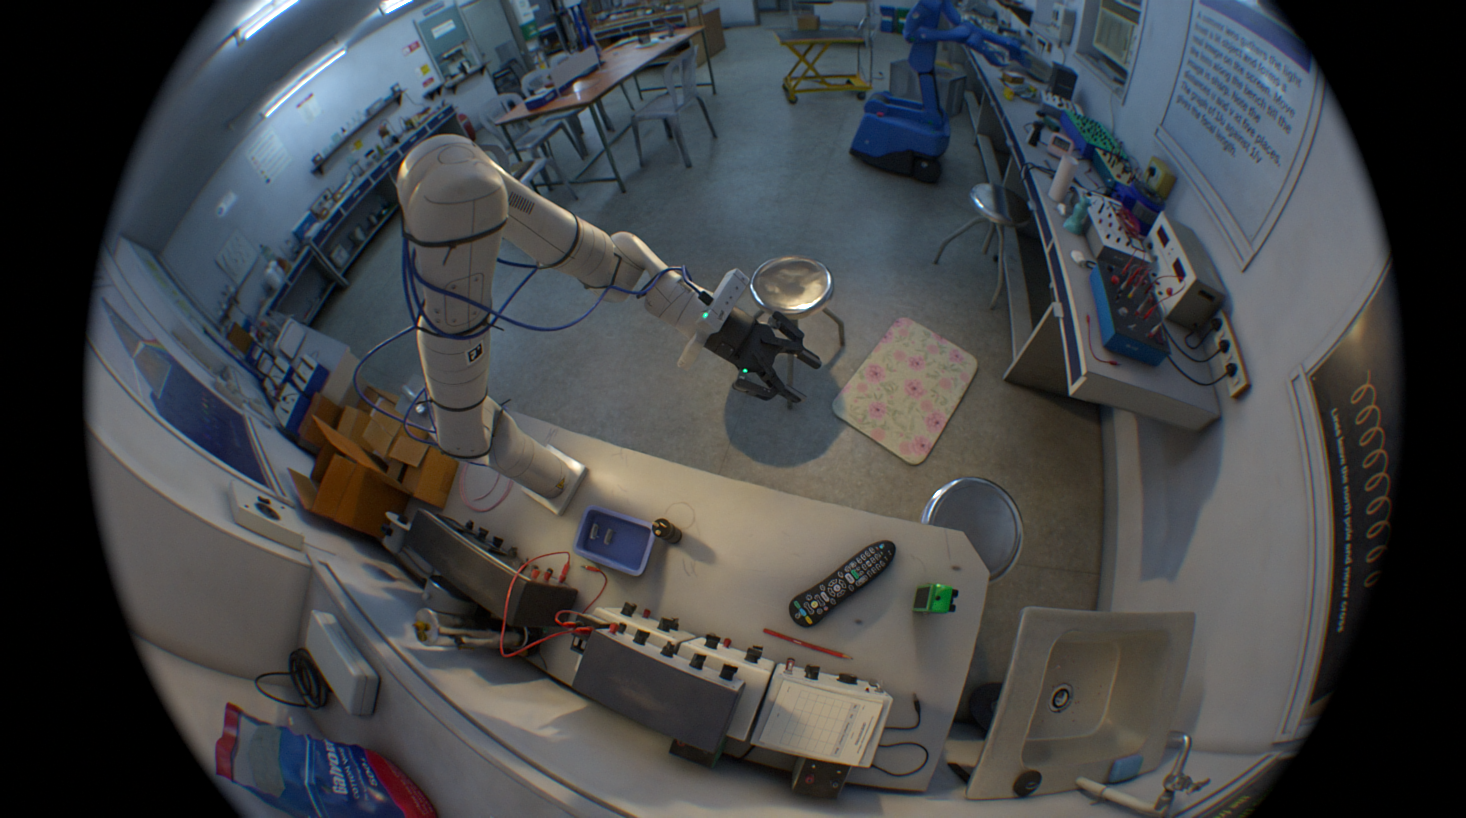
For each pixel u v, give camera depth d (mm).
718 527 750
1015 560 826
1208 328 730
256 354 1372
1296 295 298
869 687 516
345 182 2721
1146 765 287
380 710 292
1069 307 948
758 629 649
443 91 3614
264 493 466
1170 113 719
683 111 3282
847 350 1762
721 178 2549
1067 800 304
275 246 2187
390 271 2863
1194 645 477
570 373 1899
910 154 2172
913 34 1519
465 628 492
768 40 4515
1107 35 1018
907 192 2276
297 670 291
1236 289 572
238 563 243
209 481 266
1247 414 522
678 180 2609
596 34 3701
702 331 571
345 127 2499
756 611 666
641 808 309
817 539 716
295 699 255
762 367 594
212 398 514
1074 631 532
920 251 2009
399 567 759
